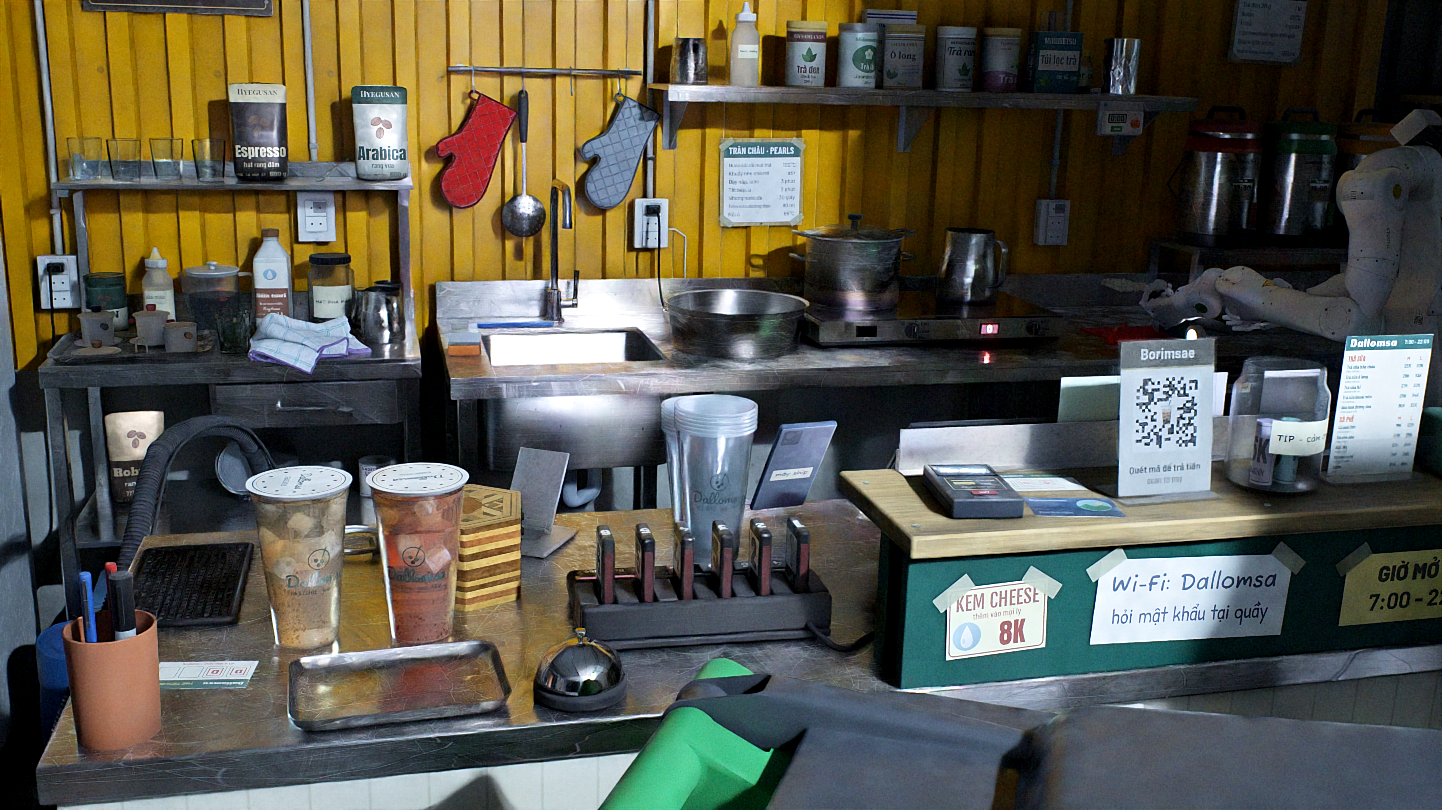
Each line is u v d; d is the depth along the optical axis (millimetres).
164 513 2991
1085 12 3529
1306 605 1333
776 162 3420
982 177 3572
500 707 1191
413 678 1234
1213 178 3456
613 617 1295
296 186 2956
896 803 770
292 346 2798
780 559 1564
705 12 3309
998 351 3083
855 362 2928
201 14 3046
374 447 3359
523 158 3213
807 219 3484
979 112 3547
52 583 3252
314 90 3143
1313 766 720
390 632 1338
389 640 1320
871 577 1517
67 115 3011
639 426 2909
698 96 3079
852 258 3114
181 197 3110
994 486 1276
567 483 3098
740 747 853
